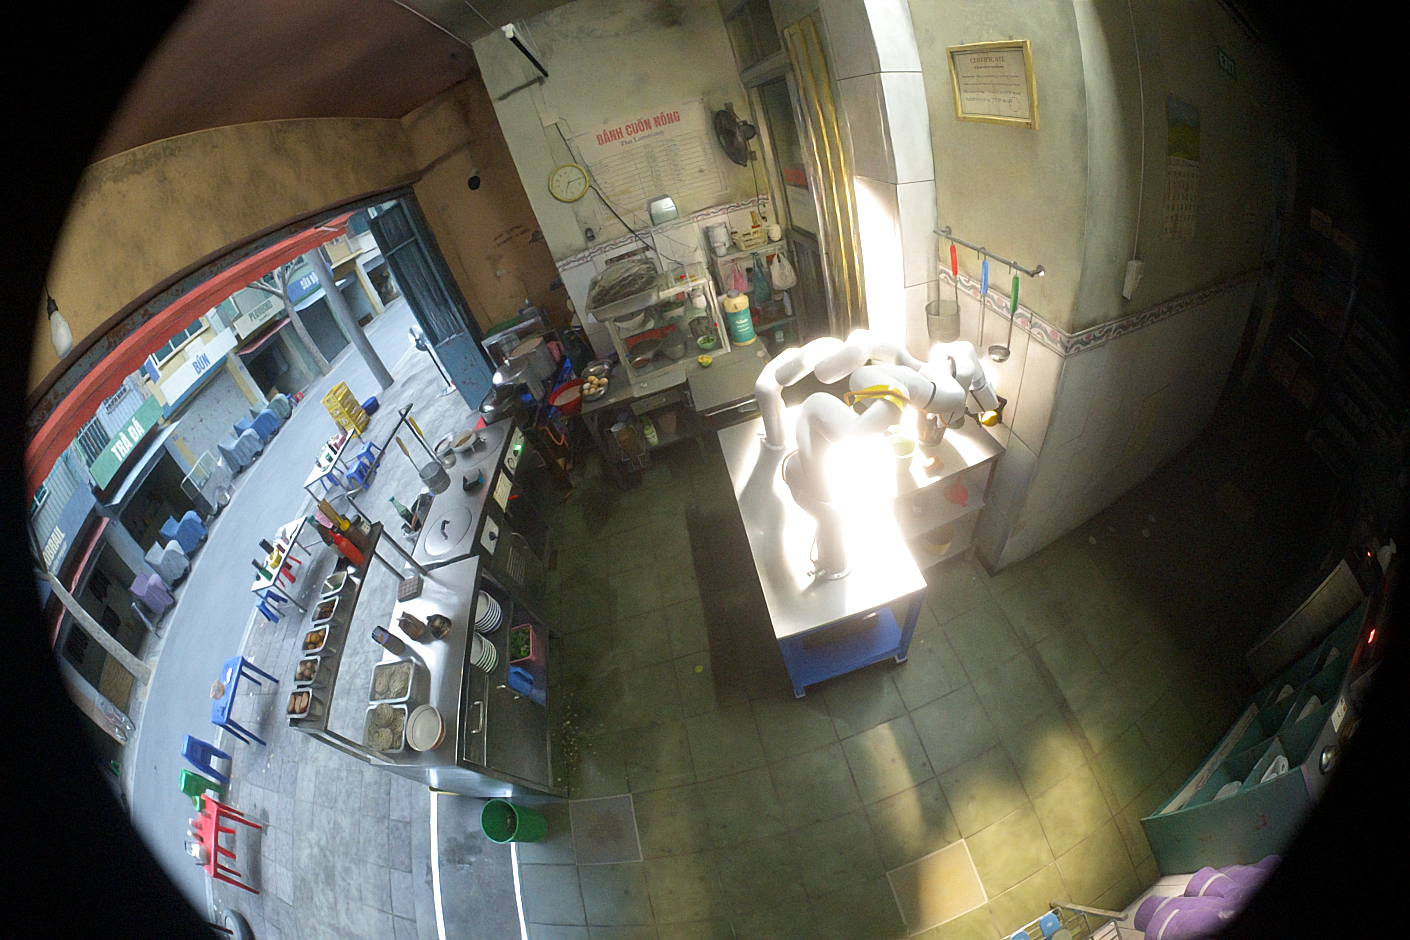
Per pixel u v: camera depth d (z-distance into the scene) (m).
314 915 0.670
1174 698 0.970
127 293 0.399
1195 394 1.416
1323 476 0.958
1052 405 1.108
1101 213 0.711
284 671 2.180
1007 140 0.833
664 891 1.103
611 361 2.661
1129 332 0.986
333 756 1.619
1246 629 0.920
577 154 2.580
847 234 2.163
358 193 2.008
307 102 1.176
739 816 1.310
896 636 1.519
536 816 1.338
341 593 1.126
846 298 2.503
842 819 1.212
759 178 2.980
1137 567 1.479
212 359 6.178
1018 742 1.201
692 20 2.087
